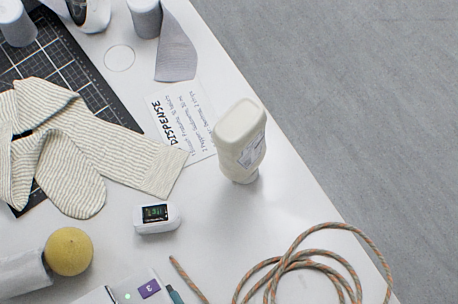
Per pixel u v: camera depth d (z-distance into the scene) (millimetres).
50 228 858
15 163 858
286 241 832
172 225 825
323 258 823
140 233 837
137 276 715
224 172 801
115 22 924
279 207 843
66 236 782
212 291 824
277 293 817
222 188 854
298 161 855
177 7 922
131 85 898
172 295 714
